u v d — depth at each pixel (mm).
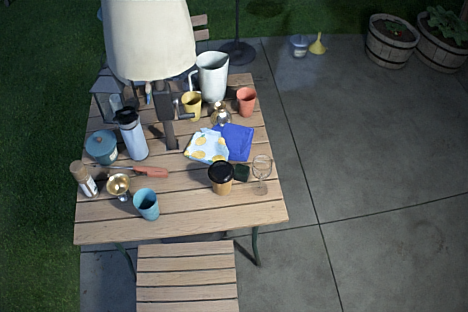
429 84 2816
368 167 2258
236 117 1502
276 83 2722
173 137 1353
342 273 1826
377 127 2475
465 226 1982
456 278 1769
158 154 1379
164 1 799
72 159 2247
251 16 3324
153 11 801
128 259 1580
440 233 1960
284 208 1246
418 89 2763
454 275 1782
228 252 1436
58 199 2049
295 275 1822
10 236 1858
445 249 1892
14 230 1889
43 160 2233
